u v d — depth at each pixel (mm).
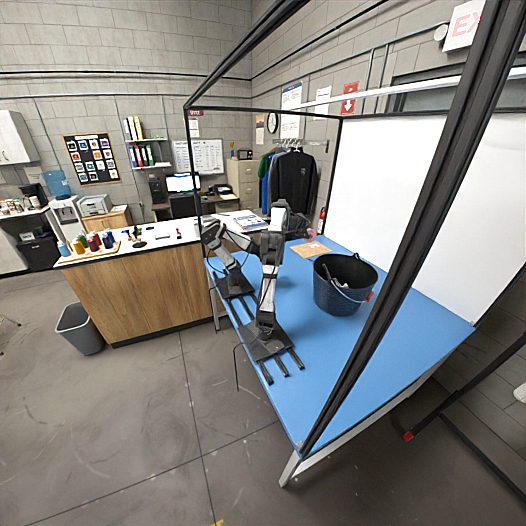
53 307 2185
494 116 727
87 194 3045
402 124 1064
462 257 960
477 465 1026
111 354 1709
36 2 1839
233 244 1693
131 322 1681
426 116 949
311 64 1939
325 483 1019
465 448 1103
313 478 1040
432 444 1139
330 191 1703
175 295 1721
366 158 1329
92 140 2707
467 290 967
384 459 1096
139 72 2511
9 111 2041
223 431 1249
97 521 864
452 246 992
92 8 2047
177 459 1112
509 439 1082
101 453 1111
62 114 2447
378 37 1302
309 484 1018
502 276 826
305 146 2360
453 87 1104
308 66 1983
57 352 1695
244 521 896
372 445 1161
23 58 2028
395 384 735
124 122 2574
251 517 909
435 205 147
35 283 2571
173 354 1735
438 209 146
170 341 1850
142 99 2724
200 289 1793
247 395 1450
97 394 1412
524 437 1012
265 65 2678
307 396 712
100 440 1168
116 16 2167
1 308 2141
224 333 1940
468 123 116
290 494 984
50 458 1064
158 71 2625
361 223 1503
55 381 1471
